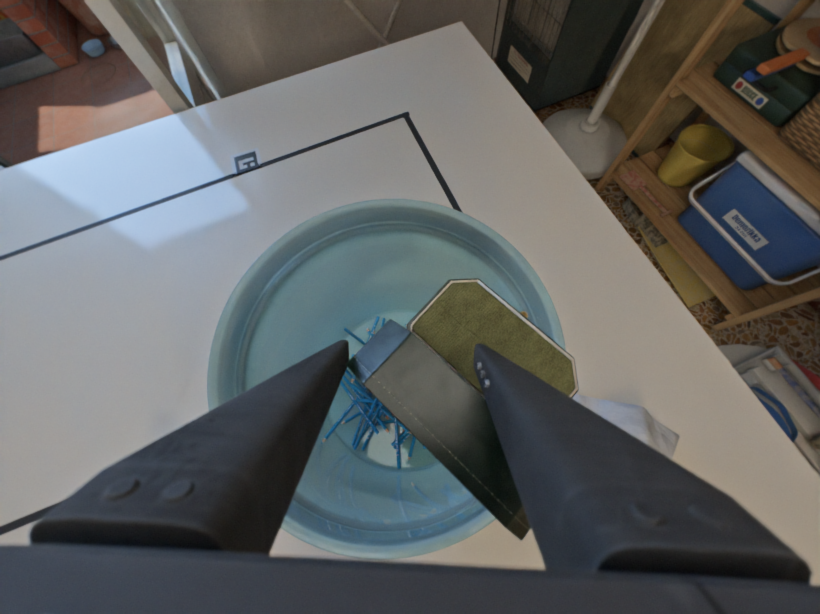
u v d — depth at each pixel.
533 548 0.448
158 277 0.648
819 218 0.917
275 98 0.817
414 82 0.804
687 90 1.036
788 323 1.263
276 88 0.830
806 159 0.901
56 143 1.919
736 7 0.873
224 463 0.064
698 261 1.248
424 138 0.734
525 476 0.081
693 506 0.055
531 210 0.646
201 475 0.061
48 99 2.074
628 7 1.363
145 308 0.625
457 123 0.744
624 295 0.570
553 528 0.065
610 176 1.440
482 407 0.127
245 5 1.219
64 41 2.131
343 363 0.142
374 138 0.745
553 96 1.635
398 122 0.758
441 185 0.683
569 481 0.063
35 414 0.564
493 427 0.124
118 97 2.034
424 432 0.124
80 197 0.740
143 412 0.552
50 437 0.547
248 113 0.804
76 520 0.052
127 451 0.531
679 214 1.327
